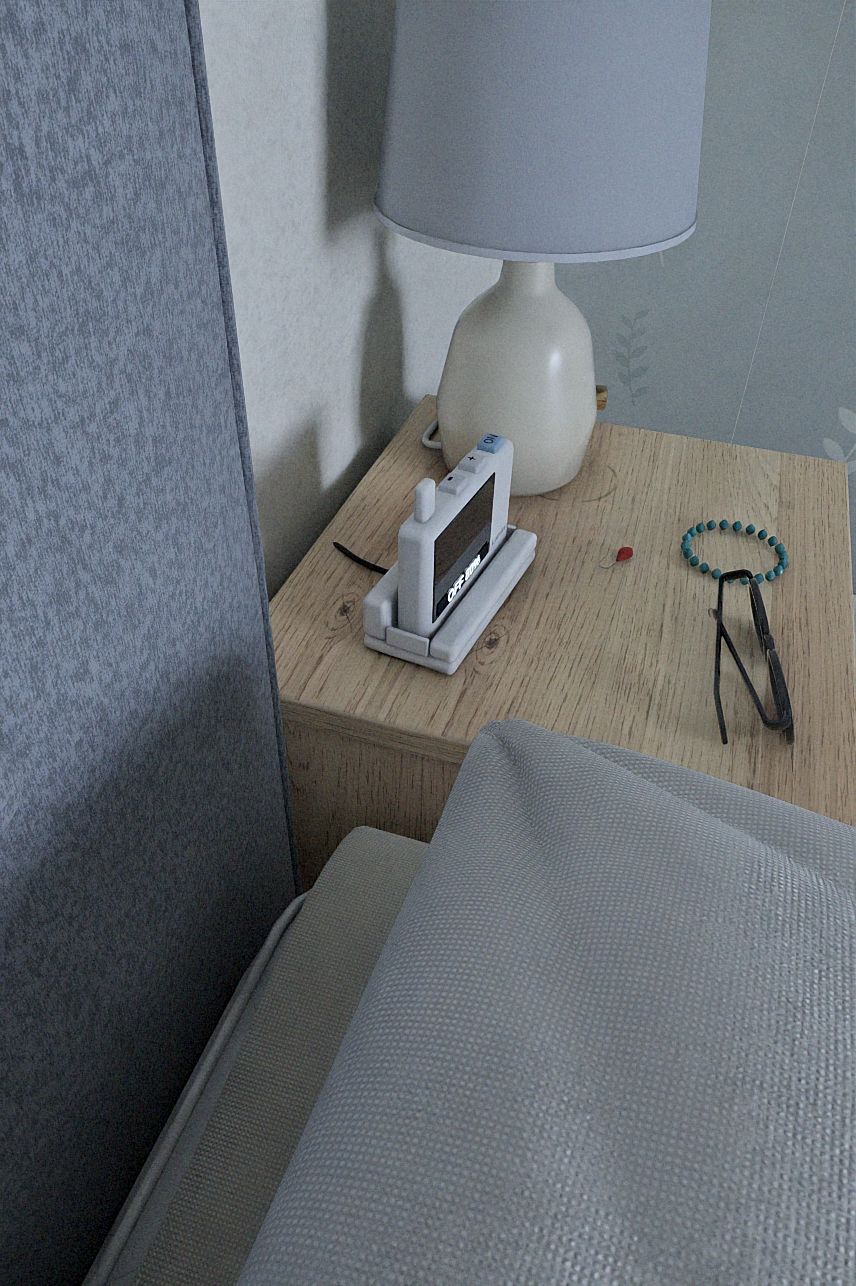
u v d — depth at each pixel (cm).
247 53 47.1
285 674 54.0
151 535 29.9
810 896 22.6
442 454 72.1
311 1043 35.2
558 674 54.6
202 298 30.5
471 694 53.1
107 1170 35.6
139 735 31.5
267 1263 18.2
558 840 26.0
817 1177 16.7
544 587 61.0
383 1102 19.4
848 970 20.5
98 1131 34.0
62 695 26.7
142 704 31.3
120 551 28.3
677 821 25.2
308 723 53.4
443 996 21.0
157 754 33.1
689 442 76.7
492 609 57.4
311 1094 34.0
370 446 78.4
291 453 63.1
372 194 66.8
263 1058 34.9
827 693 53.8
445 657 52.9
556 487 69.9
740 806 26.8
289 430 62.0
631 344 122.2
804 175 104.4
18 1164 28.9
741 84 101.0
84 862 29.5
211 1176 32.1
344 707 52.1
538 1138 17.7
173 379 29.6
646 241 54.4
